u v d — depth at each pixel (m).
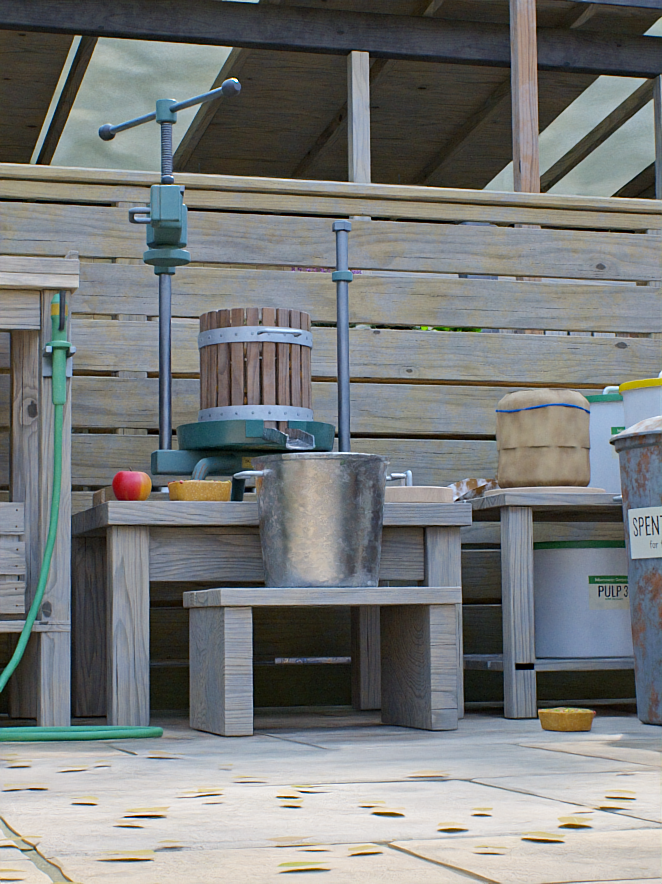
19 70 8.018
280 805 1.988
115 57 7.986
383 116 8.710
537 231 4.452
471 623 4.311
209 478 4.173
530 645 3.665
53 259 3.483
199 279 4.212
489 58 7.522
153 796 2.107
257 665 4.163
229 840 1.668
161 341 3.823
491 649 4.318
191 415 4.176
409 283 4.350
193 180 4.216
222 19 7.226
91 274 4.144
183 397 4.175
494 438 5.130
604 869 1.444
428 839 1.681
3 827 1.846
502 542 3.711
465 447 4.349
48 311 3.493
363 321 4.310
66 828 1.781
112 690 3.463
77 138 8.874
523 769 2.431
